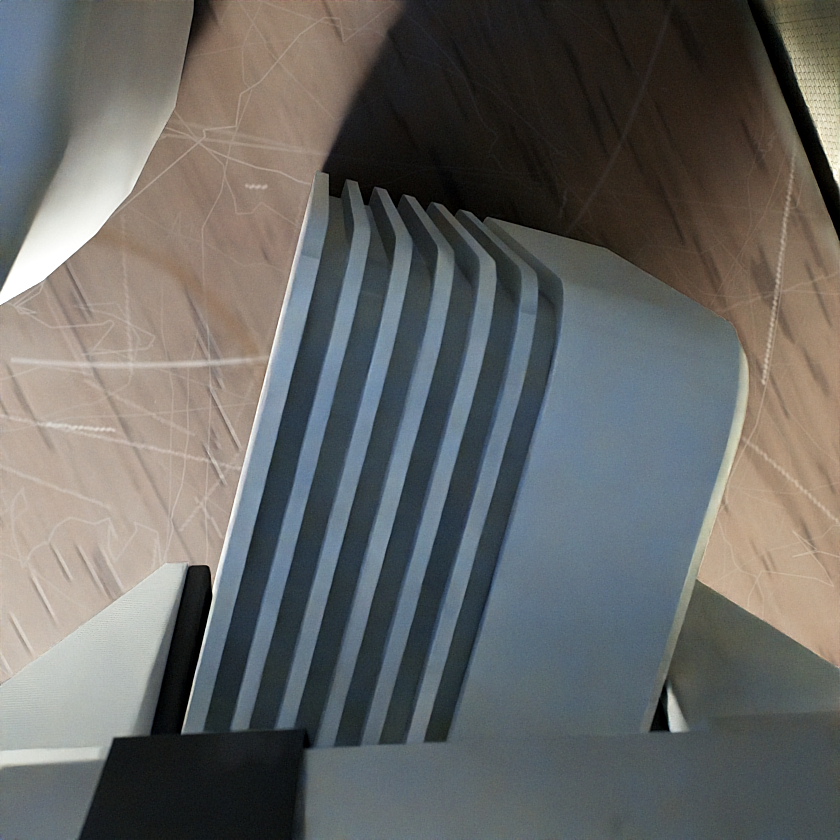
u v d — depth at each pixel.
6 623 0.170
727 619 0.124
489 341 0.103
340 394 0.103
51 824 0.078
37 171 0.090
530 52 0.161
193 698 0.104
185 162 0.161
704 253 0.167
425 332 0.101
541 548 0.104
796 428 0.171
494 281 0.104
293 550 0.103
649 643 0.105
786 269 0.167
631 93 0.162
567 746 0.083
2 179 0.089
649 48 0.162
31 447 0.167
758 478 0.172
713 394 0.103
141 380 0.166
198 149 0.161
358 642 0.104
